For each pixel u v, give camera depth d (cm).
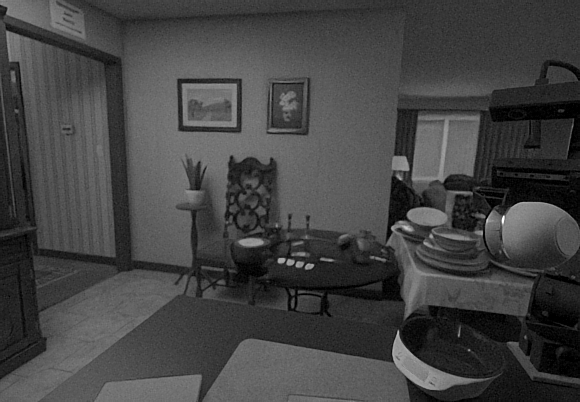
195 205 272.9
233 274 302.7
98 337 209.4
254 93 272.7
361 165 262.8
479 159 630.1
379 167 260.0
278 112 270.3
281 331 73.9
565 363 59.1
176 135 294.4
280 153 275.9
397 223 245.7
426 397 55.6
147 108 296.5
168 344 67.5
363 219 269.3
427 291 145.3
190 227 306.2
